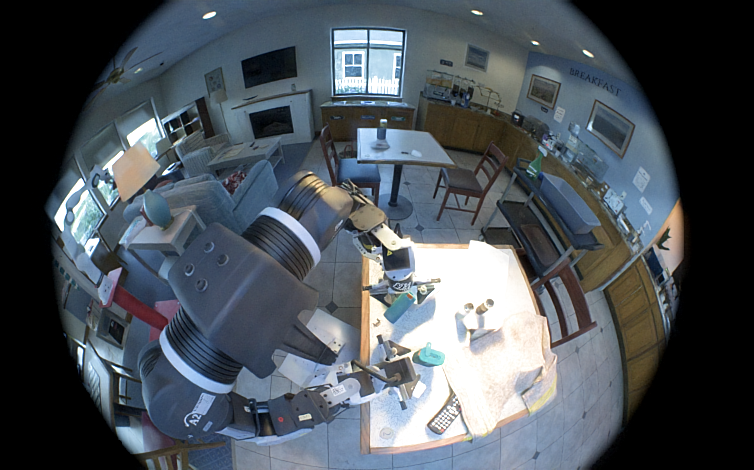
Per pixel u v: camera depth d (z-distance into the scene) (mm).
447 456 640
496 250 773
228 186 1500
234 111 2530
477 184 1614
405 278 362
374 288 433
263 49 1900
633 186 613
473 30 1589
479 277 685
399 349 394
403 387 321
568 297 1315
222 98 2231
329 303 1377
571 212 698
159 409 50
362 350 523
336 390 238
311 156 2862
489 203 2225
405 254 321
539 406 320
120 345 662
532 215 1341
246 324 136
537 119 1991
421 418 384
